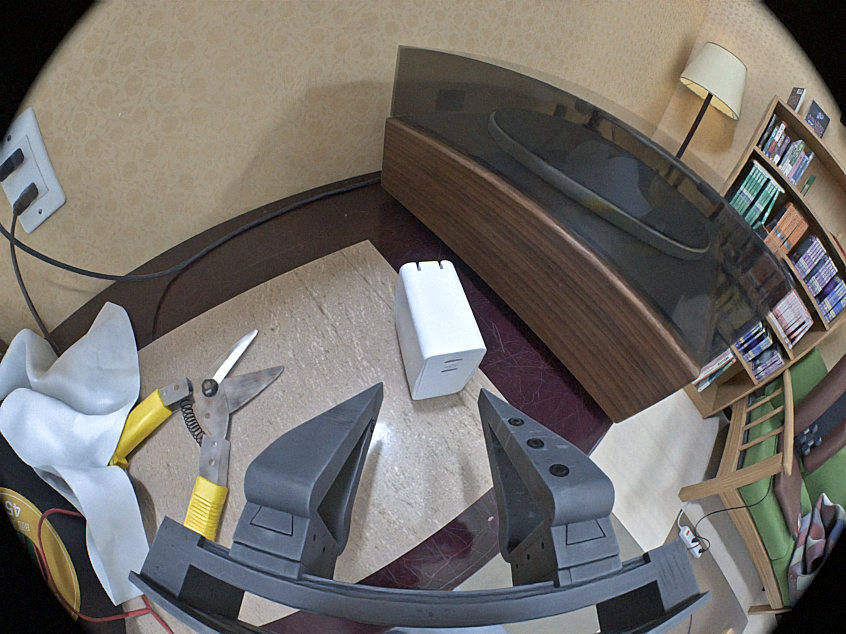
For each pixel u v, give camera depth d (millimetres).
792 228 431
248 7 116
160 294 206
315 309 223
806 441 427
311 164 312
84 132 85
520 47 312
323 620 101
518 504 90
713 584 495
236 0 102
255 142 242
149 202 196
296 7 143
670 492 821
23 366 69
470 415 194
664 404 1075
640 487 838
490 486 167
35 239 87
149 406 134
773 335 727
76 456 81
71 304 165
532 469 73
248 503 57
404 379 202
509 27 272
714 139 679
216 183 245
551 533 57
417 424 185
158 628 51
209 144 206
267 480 58
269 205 297
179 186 213
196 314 203
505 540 85
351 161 345
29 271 92
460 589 602
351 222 293
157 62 100
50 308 137
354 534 138
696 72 461
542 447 82
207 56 133
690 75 492
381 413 186
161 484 121
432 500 158
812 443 386
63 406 83
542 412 204
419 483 163
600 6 264
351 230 286
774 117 298
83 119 76
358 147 334
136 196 179
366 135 326
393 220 304
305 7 148
